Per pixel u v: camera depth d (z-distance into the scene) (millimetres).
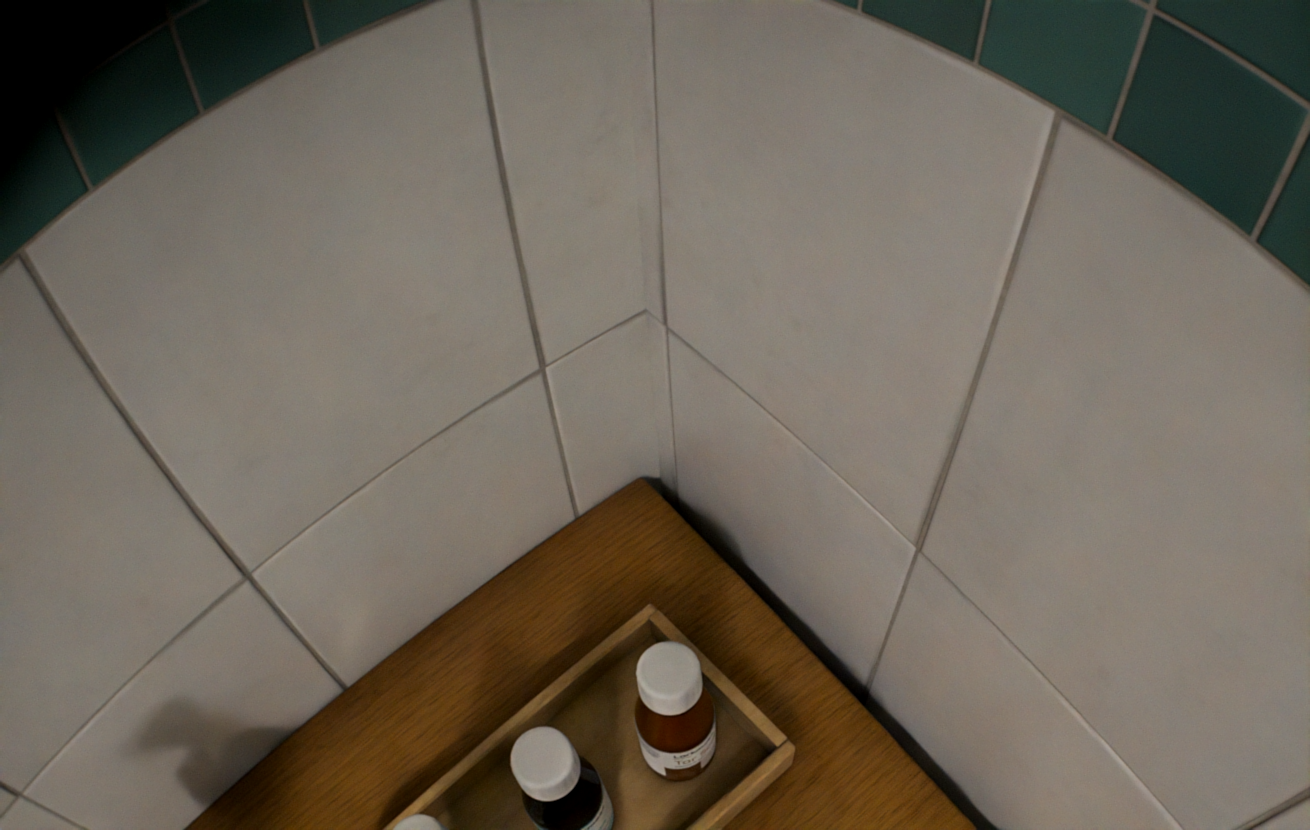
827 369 385
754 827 533
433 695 556
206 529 367
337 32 211
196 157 214
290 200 265
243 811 521
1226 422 227
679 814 529
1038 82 190
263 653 467
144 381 275
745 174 325
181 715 443
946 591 430
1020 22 176
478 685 559
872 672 570
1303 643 252
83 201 188
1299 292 174
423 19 232
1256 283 184
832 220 308
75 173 175
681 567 595
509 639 572
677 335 479
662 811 529
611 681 558
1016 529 352
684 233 394
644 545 601
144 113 179
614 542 601
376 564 491
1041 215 229
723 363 456
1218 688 305
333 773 534
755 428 479
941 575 426
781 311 381
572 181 364
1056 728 424
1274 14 116
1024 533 350
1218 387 221
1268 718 289
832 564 514
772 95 275
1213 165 167
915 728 565
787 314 379
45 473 261
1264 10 117
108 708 387
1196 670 310
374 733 545
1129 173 191
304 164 255
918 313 310
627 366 516
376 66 238
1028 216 236
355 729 545
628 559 596
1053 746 437
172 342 273
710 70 287
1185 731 338
